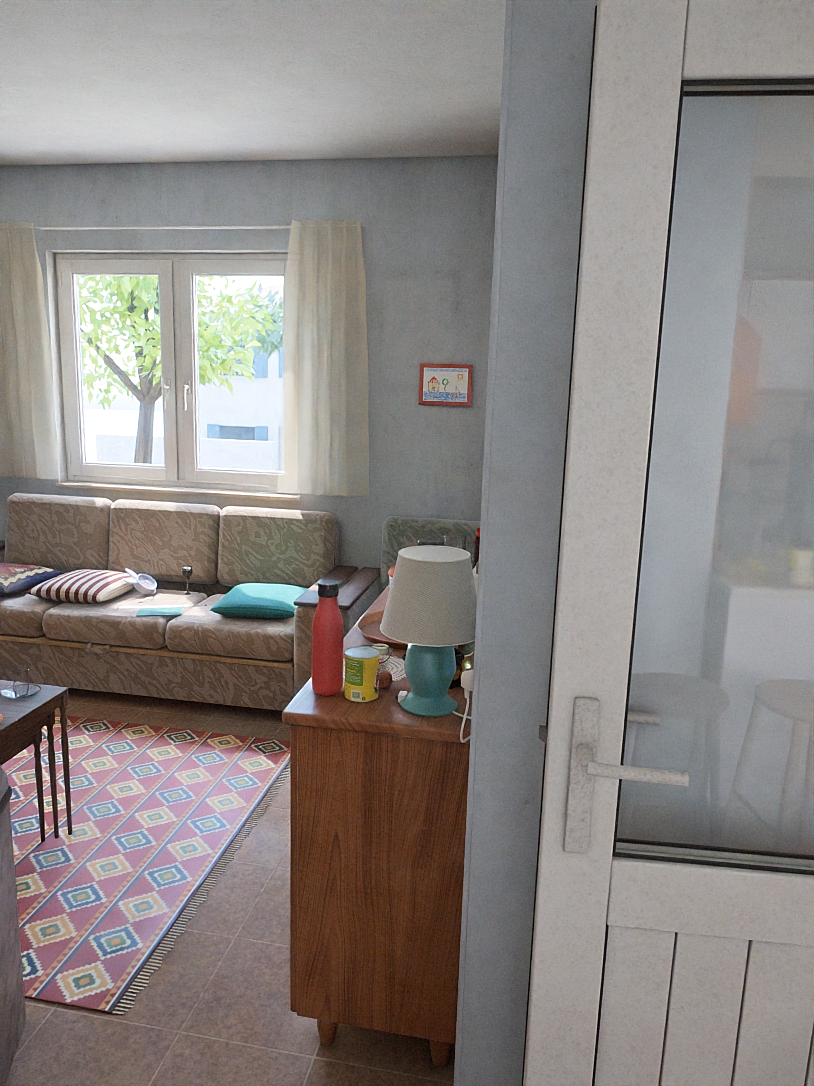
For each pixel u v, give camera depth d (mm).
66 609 3707
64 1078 1757
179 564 4129
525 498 1132
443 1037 1759
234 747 3319
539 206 1055
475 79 2744
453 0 2175
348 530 4142
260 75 2766
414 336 3891
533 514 1134
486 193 3705
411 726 1626
